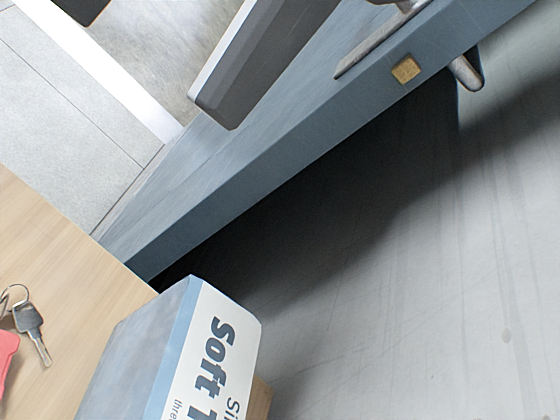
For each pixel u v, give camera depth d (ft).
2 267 1.378
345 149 3.283
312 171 3.464
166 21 7.003
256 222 3.584
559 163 1.649
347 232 2.424
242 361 1.275
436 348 1.475
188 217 2.000
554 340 1.213
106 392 1.250
